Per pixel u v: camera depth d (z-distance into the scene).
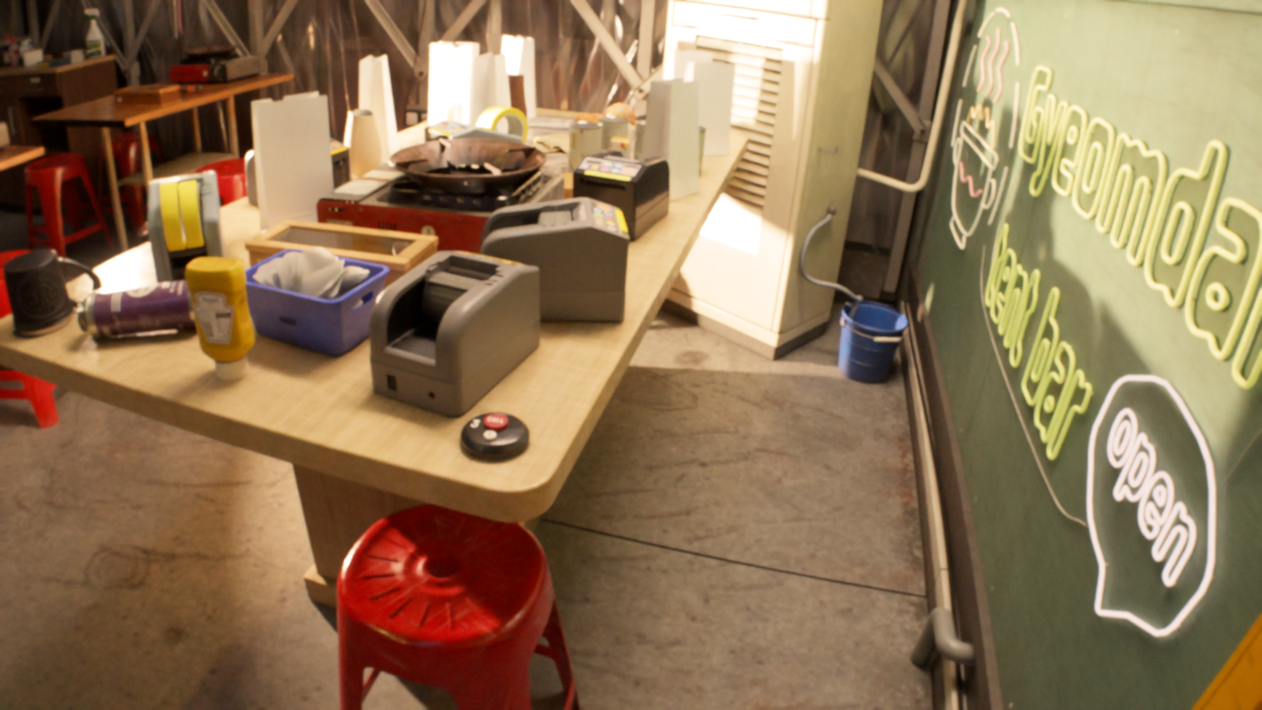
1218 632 0.553
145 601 1.396
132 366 0.849
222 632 1.364
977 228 1.869
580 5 2.788
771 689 1.379
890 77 2.623
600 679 1.382
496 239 0.974
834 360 2.618
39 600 1.330
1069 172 1.202
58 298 0.906
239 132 3.852
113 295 0.880
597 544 1.725
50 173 2.773
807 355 2.637
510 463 0.752
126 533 1.565
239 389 0.827
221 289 0.784
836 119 2.270
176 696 1.205
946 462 1.844
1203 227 0.703
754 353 2.623
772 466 2.042
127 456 1.820
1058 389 1.127
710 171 1.839
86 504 1.627
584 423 0.836
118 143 3.148
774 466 2.042
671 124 1.507
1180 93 0.786
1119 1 0.996
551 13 4.253
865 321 2.578
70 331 0.915
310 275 0.886
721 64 1.892
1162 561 0.693
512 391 0.873
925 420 2.111
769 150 2.316
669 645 1.470
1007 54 1.715
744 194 2.439
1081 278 1.094
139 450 1.850
